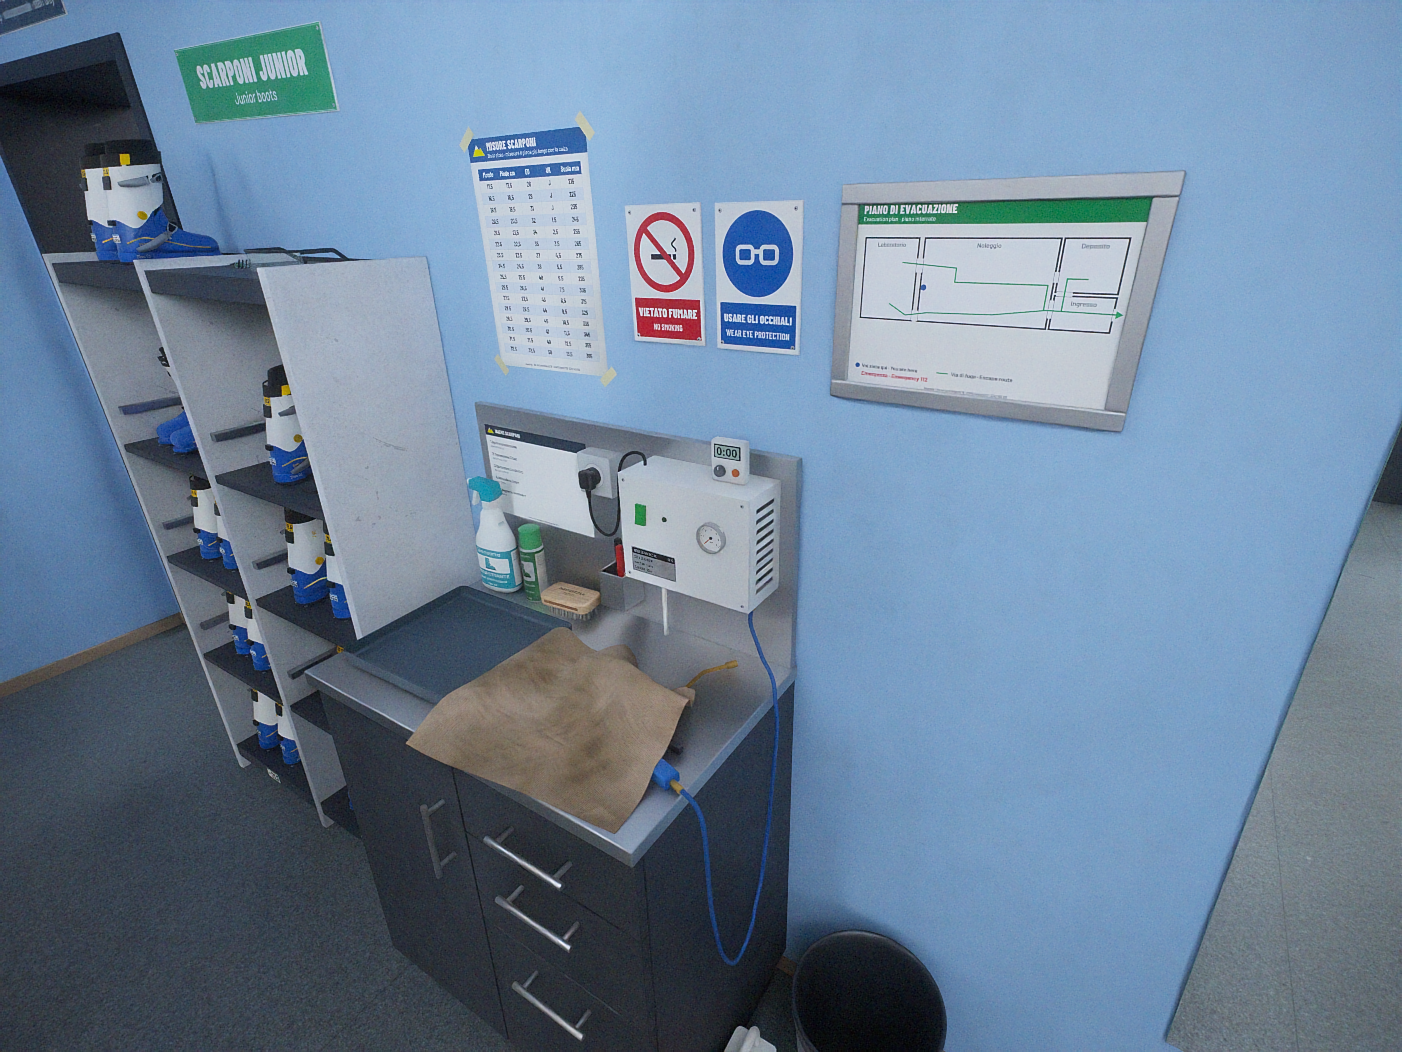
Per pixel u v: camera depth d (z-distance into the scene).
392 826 1.460
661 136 1.136
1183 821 1.072
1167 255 0.840
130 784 2.384
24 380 2.702
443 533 1.717
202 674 2.935
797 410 1.177
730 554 1.193
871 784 1.380
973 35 0.867
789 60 0.991
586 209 1.263
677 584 1.287
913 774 1.316
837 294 1.057
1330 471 0.831
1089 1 0.800
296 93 1.567
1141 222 0.837
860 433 1.130
